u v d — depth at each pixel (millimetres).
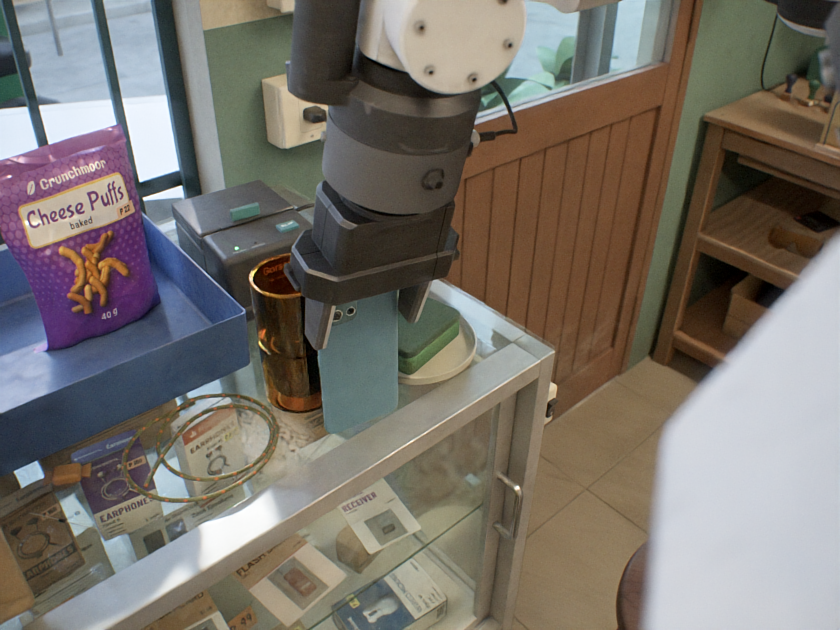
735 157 2064
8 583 440
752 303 2021
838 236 1957
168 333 715
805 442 82
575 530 1711
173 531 978
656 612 85
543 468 1875
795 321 100
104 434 853
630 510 1761
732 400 101
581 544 1678
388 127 390
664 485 103
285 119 933
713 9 1621
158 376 613
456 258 531
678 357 2257
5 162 596
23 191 603
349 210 450
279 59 938
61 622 463
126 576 495
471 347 703
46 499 695
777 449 86
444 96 393
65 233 638
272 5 879
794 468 81
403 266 485
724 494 89
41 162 617
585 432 1984
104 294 677
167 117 1622
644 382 2158
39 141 851
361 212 446
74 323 679
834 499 72
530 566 1628
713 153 1825
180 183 1022
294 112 938
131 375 594
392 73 382
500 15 336
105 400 589
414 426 623
